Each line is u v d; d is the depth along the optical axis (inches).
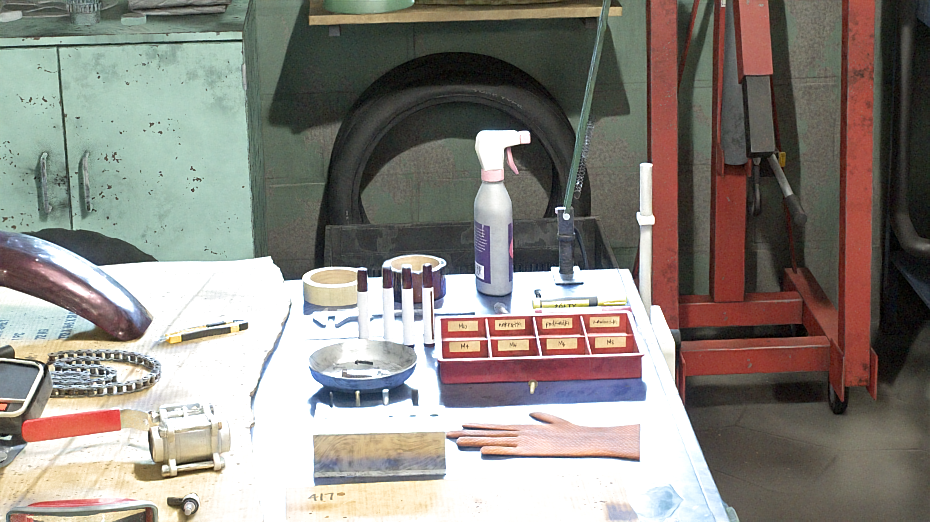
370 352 113.42
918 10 183.06
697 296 189.06
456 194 196.31
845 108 168.96
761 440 175.32
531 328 117.14
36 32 165.36
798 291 190.02
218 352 114.92
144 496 96.99
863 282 171.45
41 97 165.44
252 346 115.72
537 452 101.78
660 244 169.96
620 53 193.06
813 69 194.47
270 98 192.68
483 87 183.58
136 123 166.47
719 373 176.81
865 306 171.87
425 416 101.41
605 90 194.09
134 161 167.40
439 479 99.32
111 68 165.03
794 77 194.61
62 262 117.10
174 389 109.78
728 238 185.47
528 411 107.19
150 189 168.17
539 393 109.52
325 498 97.14
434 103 183.89
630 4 191.77
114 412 102.29
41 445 102.98
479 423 105.33
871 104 168.49
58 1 177.25
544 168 196.01
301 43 191.22
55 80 165.09
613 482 98.23
